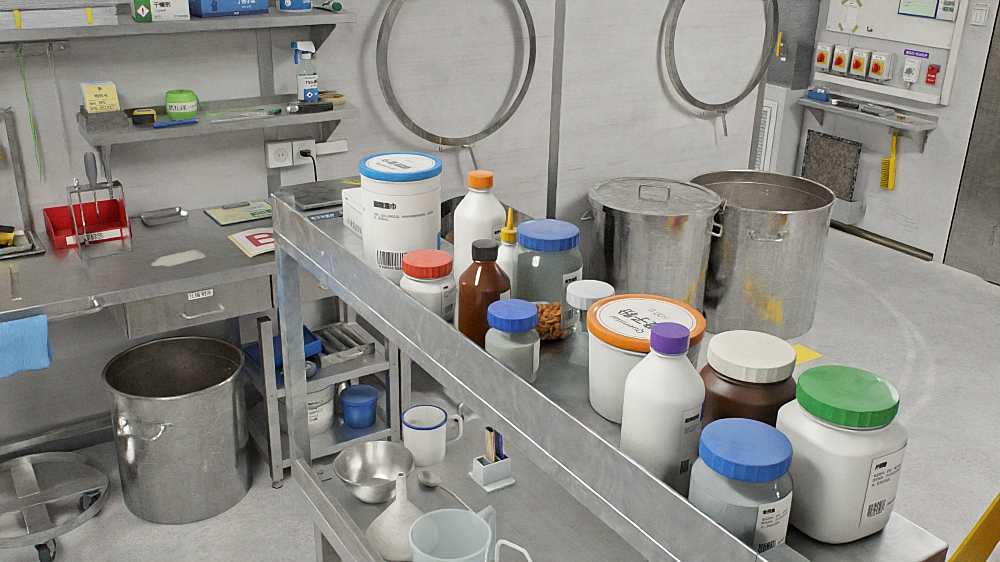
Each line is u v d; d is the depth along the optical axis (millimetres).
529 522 1617
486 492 1695
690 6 4096
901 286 4816
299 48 3101
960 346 4181
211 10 2826
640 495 825
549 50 3772
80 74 2868
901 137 5191
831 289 4758
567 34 3794
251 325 3463
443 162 3678
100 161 2981
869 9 5194
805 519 823
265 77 3181
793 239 4001
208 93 3096
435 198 1322
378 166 1309
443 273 1195
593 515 1639
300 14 2945
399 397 3239
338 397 3343
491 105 3710
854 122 5428
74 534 2840
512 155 3846
